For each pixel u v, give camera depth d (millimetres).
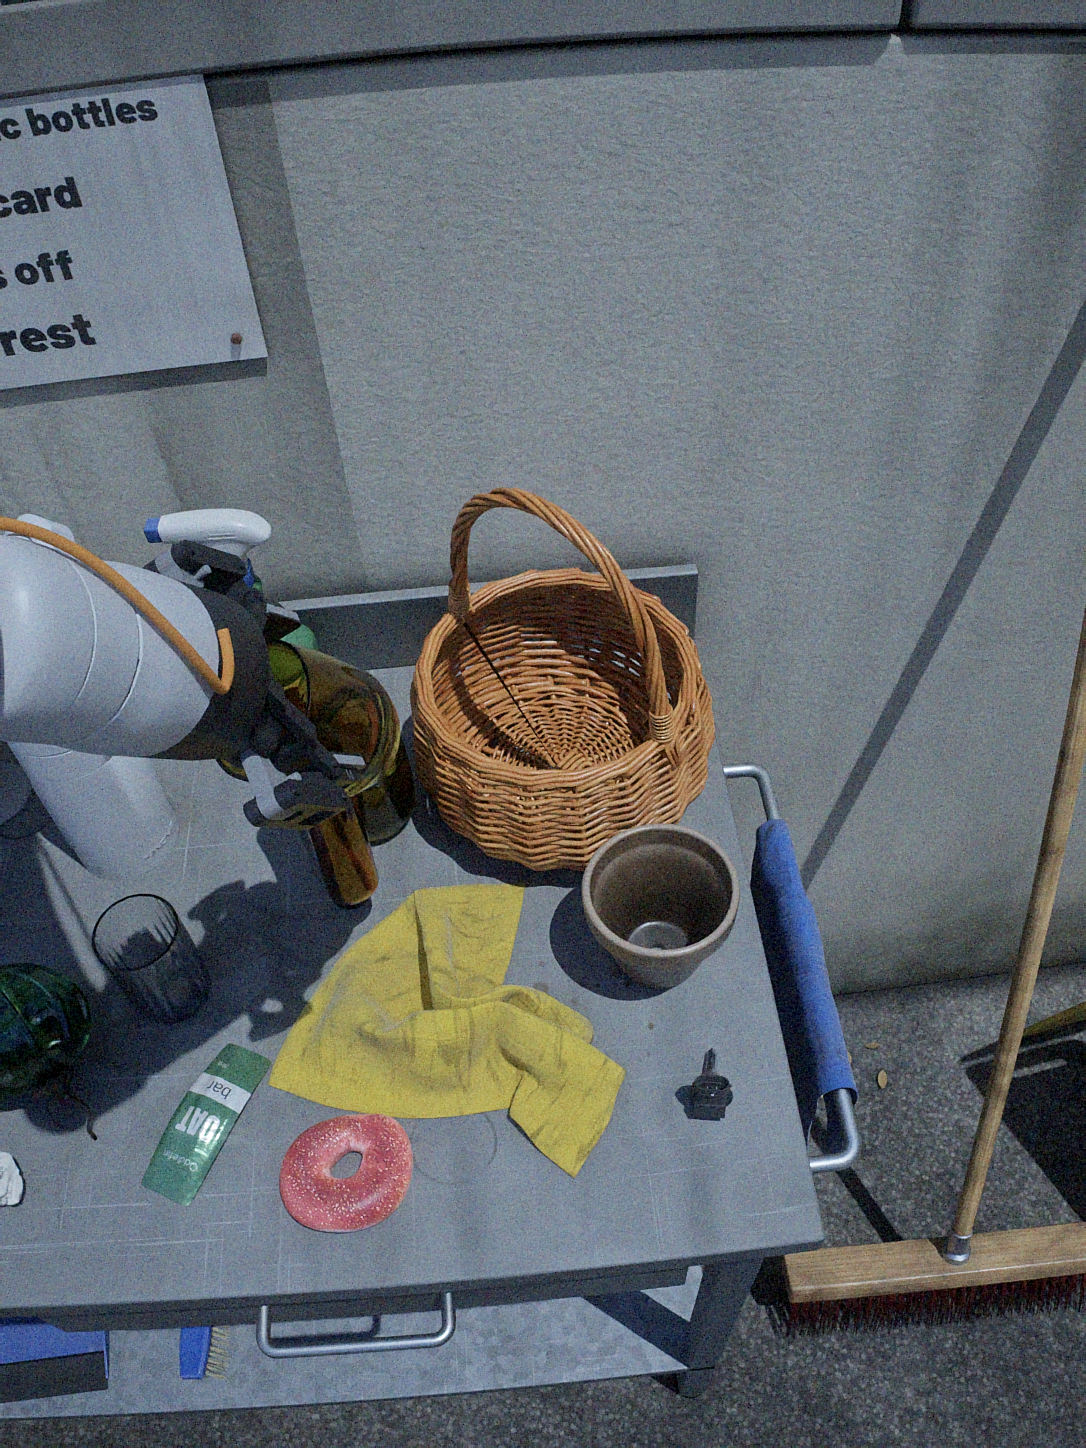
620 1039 867
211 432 919
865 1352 1485
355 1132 803
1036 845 1544
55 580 362
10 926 940
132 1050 867
